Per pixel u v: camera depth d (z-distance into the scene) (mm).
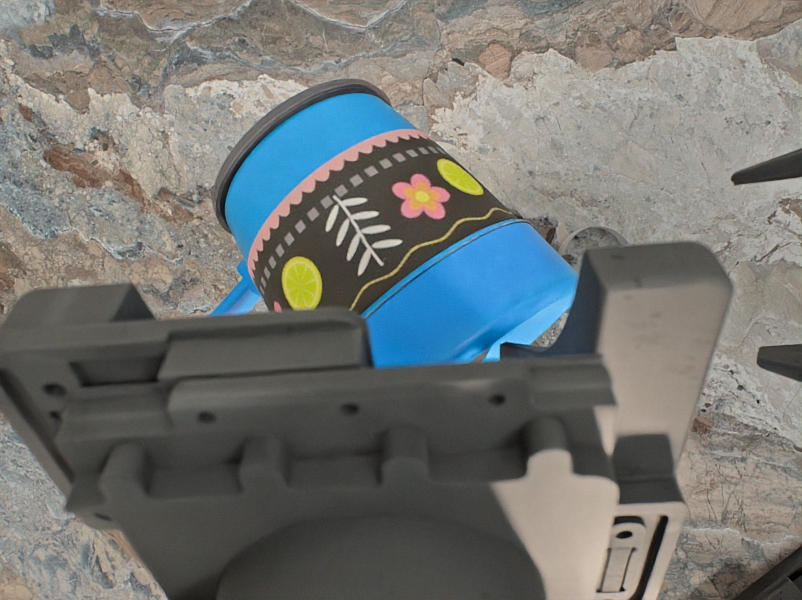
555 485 94
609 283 101
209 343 99
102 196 512
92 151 510
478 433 95
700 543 490
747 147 463
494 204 218
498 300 189
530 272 197
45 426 114
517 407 91
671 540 137
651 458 129
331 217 204
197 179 504
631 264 103
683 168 469
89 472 100
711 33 460
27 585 547
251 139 221
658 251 105
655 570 145
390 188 205
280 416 92
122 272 516
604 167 474
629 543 137
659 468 131
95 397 102
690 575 493
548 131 476
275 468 91
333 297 201
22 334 102
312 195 208
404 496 95
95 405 99
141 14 497
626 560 142
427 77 481
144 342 98
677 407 119
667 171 470
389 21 480
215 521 99
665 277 100
